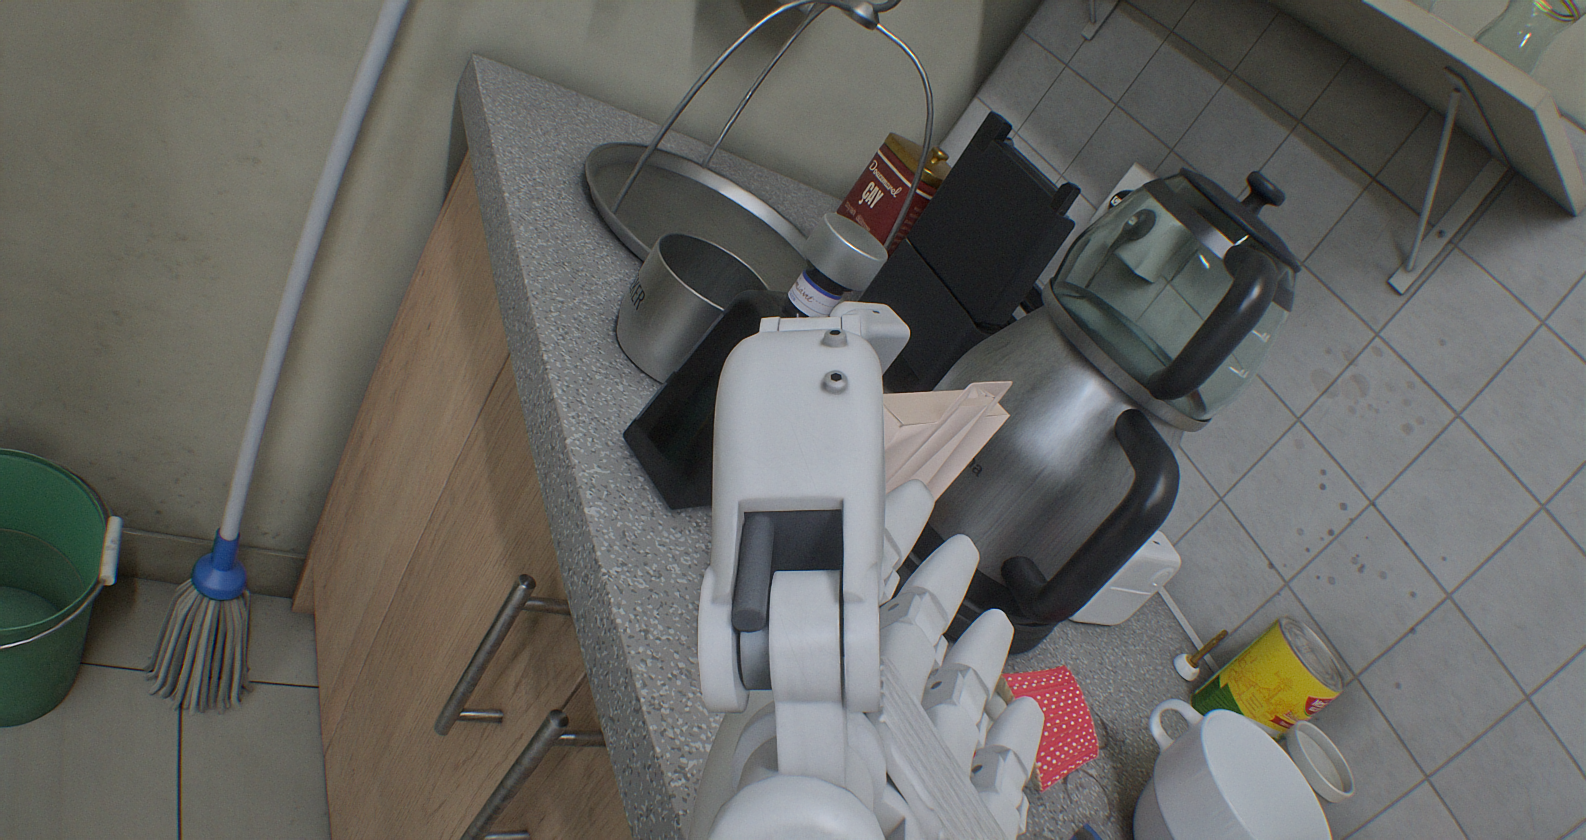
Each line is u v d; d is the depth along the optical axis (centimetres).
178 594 107.7
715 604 9.0
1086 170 99.1
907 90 112.8
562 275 66.7
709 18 97.9
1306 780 53.5
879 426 10.4
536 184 75.4
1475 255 64.8
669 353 61.2
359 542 104.4
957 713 19.7
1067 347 54.1
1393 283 70.0
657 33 97.2
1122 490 54.3
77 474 101.2
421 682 79.0
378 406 107.5
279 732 118.9
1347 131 75.2
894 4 72.1
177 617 108.0
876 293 82.8
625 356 63.4
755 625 8.8
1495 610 59.6
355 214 99.1
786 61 104.8
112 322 95.6
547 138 83.7
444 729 61.9
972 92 116.1
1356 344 72.4
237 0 78.5
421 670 79.4
